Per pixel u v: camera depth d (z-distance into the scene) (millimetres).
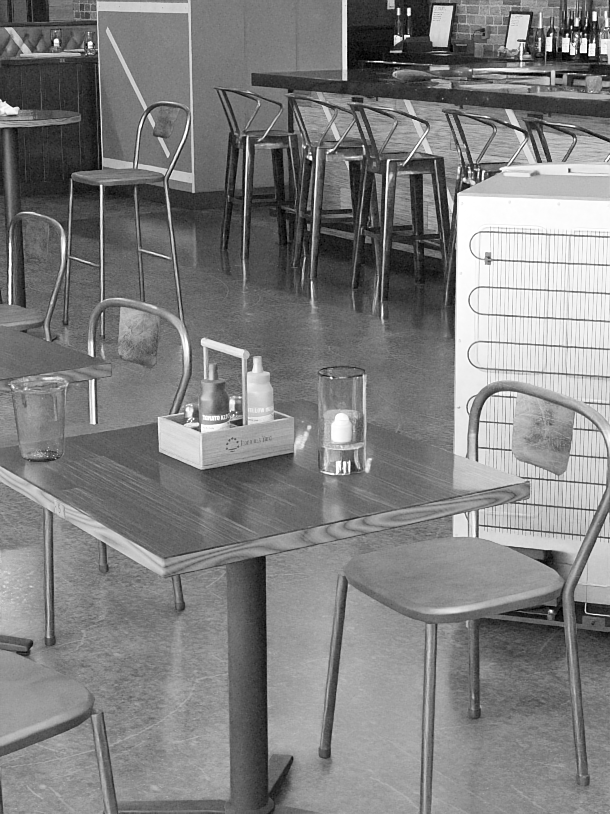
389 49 14740
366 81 9854
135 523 2862
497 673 4153
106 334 8162
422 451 3287
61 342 7988
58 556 5018
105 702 4001
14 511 5446
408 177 9985
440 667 4192
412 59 13451
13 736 2780
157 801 3427
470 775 3623
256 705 3281
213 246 10836
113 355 7704
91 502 2979
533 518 4283
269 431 3241
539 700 3997
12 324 6128
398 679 4122
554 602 4352
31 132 13384
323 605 4612
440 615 3321
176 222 11920
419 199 9241
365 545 5098
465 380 4257
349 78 10162
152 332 4528
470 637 3833
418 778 3611
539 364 4185
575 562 3454
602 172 4507
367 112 10240
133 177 8003
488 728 3849
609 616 4293
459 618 3335
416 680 4115
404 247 10113
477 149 9414
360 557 3614
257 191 12799
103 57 13403
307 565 4927
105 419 6581
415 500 2978
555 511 4260
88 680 4127
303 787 3574
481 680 4113
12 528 5277
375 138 10207
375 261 9691
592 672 4156
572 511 4245
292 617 4526
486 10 13846
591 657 4247
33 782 3604
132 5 12877
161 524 2856
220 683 4105
